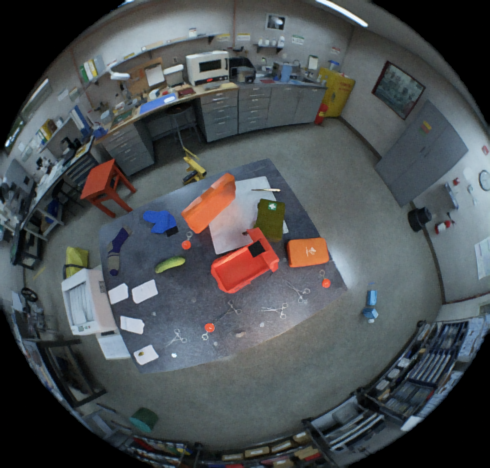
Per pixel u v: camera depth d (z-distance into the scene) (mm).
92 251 1505
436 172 1096
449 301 1163
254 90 1527
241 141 2222
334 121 2719
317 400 1010
